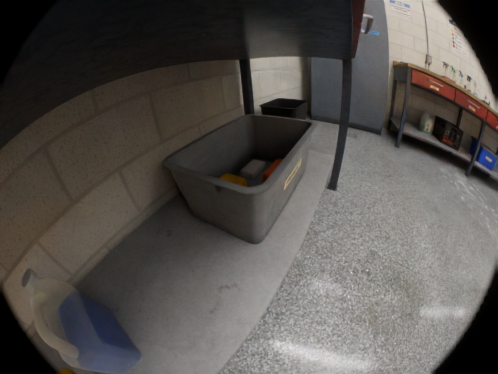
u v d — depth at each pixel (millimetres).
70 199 343
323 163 791
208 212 500
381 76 1168
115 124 432
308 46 338
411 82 870
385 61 1040
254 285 382
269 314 458
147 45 165
